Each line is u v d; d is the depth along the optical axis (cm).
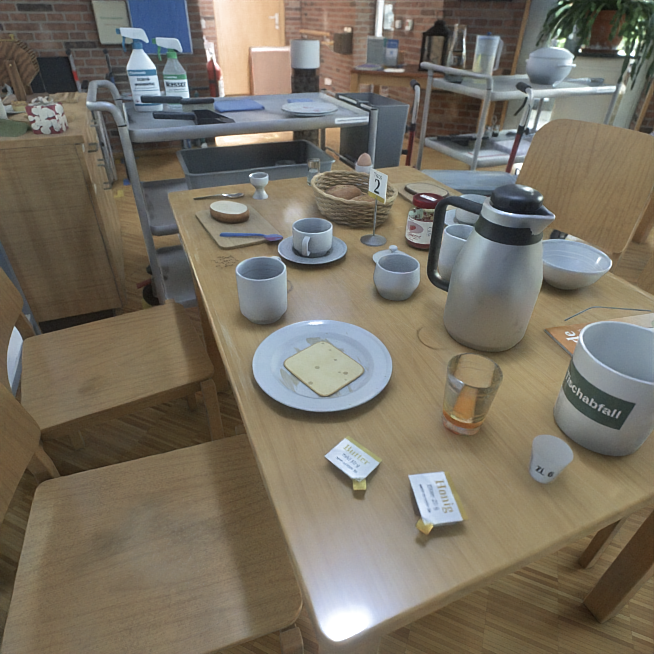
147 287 205.2
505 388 63.1
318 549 44.0
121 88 386.9
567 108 374.4
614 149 140.7
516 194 59.0
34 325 168.7
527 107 190.7
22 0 333.6
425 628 103.4
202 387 103.0
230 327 74.1
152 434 149.0
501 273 61.9
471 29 397.9
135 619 63.4
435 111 444.7
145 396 99.7
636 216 136.8
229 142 468.2
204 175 150.7
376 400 60.8
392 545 44.4
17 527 121.8
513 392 62.4
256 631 62.4
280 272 75.2
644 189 134.2
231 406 160.0
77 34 356.2
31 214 164.0
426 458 53.1
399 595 40.6
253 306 71.6
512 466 52.3
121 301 197.9
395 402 60.5
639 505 49.4
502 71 389.7
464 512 45.4
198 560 70.3
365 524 46.2
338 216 108.1
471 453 53.8
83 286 185.6
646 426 49.9
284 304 74.1
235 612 64.3
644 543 88.6
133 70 152.5
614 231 143.6
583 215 151.9
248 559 70.6
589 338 55.7
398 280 78.0
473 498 48.8
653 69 335.7
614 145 140.5
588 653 99.6
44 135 155.2
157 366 107.9
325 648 38.6
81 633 61.9
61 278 180.5
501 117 424.8
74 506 77.5
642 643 101.3
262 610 64.6
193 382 104.1
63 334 117.8
